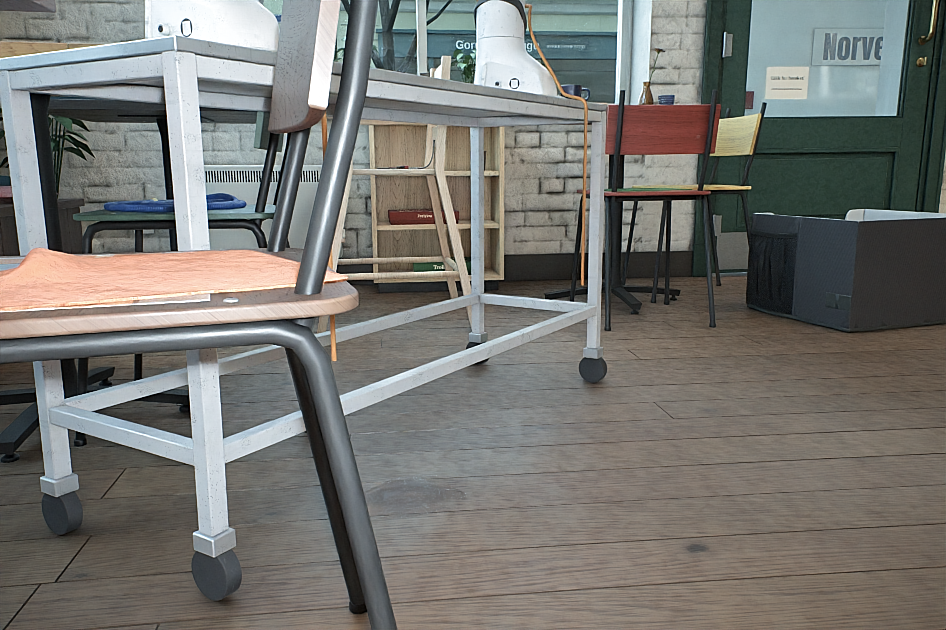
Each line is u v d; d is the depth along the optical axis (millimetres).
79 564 1102
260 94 1393
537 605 985
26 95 1081
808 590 1021
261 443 1036
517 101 1517
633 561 1093
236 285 578
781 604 988
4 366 2205
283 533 1184
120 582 1052
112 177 3462
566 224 3759
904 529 1190
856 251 2507
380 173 2589
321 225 541
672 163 3761
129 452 1529
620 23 3890
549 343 2435
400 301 3218
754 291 2947
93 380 1882
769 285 2865
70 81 988
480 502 1287
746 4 3669
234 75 942
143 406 1822
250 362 1463
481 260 2122
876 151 3878
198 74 900
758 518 1225
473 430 1635
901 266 2580
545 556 1108
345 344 2441
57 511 1179
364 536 567
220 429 974
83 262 675
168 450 1003
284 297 536
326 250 547
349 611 976
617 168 2577
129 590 1032
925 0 3771
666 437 1587
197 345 514
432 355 2290
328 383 544
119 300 519
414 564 1088
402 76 1209
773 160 3830
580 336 2531
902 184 3930
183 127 888
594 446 1539
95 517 1249
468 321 2790
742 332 2576
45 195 1642
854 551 1123
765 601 995
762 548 1130
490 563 1089
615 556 1107
